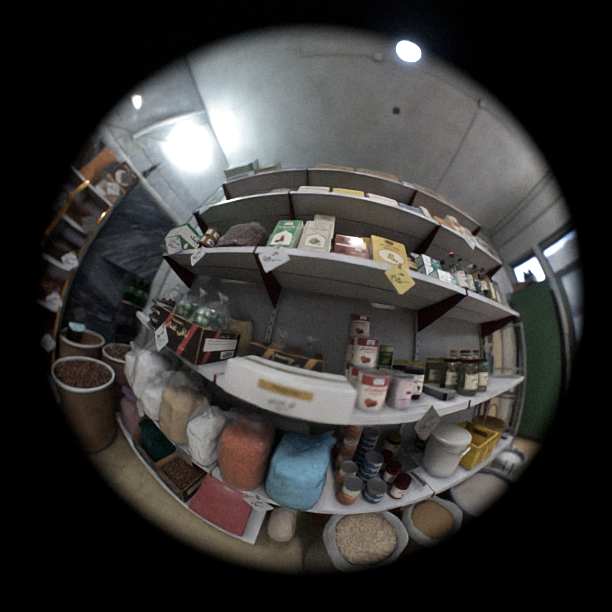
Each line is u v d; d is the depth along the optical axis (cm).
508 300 55.7
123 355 33.2
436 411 19.8
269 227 87.3
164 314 32.0
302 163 131.7
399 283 34.7
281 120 70.3
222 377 29.1
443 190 95.4
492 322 43.3
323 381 27.6
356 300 74.1
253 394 22.6
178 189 76.6
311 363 39.0
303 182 84.7
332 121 68.5
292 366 39.0
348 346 55.1
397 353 61.4
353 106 46.0
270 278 60.4
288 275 59.3
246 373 24.4
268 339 67.8
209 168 100.6
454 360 34.4
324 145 101.4
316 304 74.9
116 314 41.9
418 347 59.1
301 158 123.9
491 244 86.3
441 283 33.6
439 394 26.6
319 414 20.9
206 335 33.2
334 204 61.0
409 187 61.2
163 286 93.4
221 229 91.7
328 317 71.9
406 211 48.3
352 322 58.3
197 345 29.8
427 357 52.6
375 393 26.8
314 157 120.5
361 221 67.5
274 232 47.7
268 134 88.1
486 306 33.6
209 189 119.8
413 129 46.6
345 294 68.8
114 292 39.5
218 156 101.2
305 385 23.4
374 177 65.4
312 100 45.5
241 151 108.3
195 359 28.4
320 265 47.4
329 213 67.9
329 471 27.4
